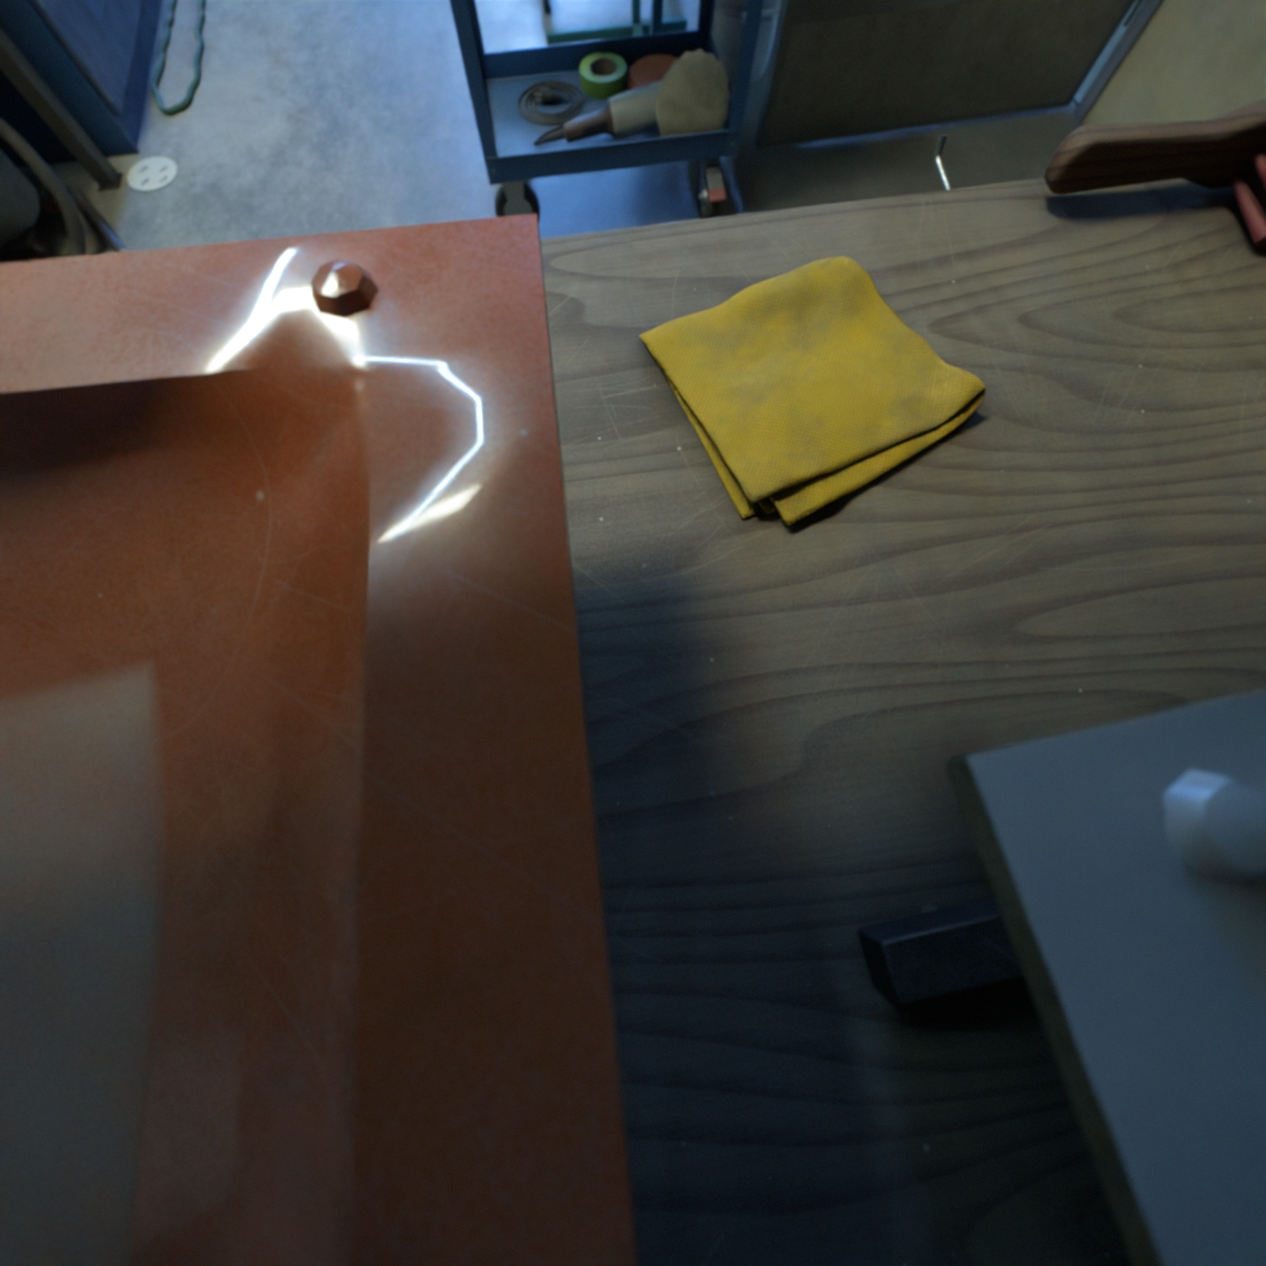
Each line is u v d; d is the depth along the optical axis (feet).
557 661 0.441
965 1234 0.689
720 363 1.075
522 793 0.411
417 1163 0.344
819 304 1.108
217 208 5.160
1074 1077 0.312
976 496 1.002
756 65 5.461
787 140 5.231
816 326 1.100
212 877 0.585
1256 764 0.348
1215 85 4.314
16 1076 0.600
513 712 0.429
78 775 0.653
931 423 1.023
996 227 1.200
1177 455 1.023
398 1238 0.333
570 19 5.967
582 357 1.106
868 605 0.941
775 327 1.096
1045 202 1.221
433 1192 0.340
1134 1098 0.296
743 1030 0.757
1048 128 5.370
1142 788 0.344
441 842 0.401
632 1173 0.711
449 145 5.387
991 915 0.727
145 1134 0.545
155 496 0.595
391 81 5.686
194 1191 0.509
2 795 0.668
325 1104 0.443
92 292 0.563
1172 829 0.334
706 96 4.217
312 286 0.547
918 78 4.942
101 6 5.089
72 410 0.545
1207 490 1.001
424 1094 0.355
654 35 4.733
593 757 0.869
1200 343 1.100
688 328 1.091
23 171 5.339
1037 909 0.324
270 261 0.573
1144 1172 0.287
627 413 1.064
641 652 0.920
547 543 0.472
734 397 1.043
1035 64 5.007
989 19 4.628
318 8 6.073
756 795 0.849
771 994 0.769
